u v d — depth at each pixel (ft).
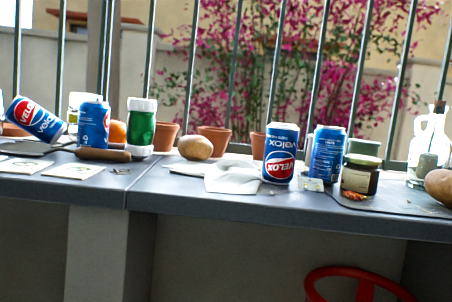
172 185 2.075
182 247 3.137
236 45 3.269
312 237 3.140
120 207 1.898
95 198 1.890
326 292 3.213
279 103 12.001
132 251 2.209
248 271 3.176
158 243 3.129
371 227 1.932
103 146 2.605
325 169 2.418
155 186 2.013
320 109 12.272
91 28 10.078
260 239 3.136
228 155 3.354
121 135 3.101
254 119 12.165
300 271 3.182
